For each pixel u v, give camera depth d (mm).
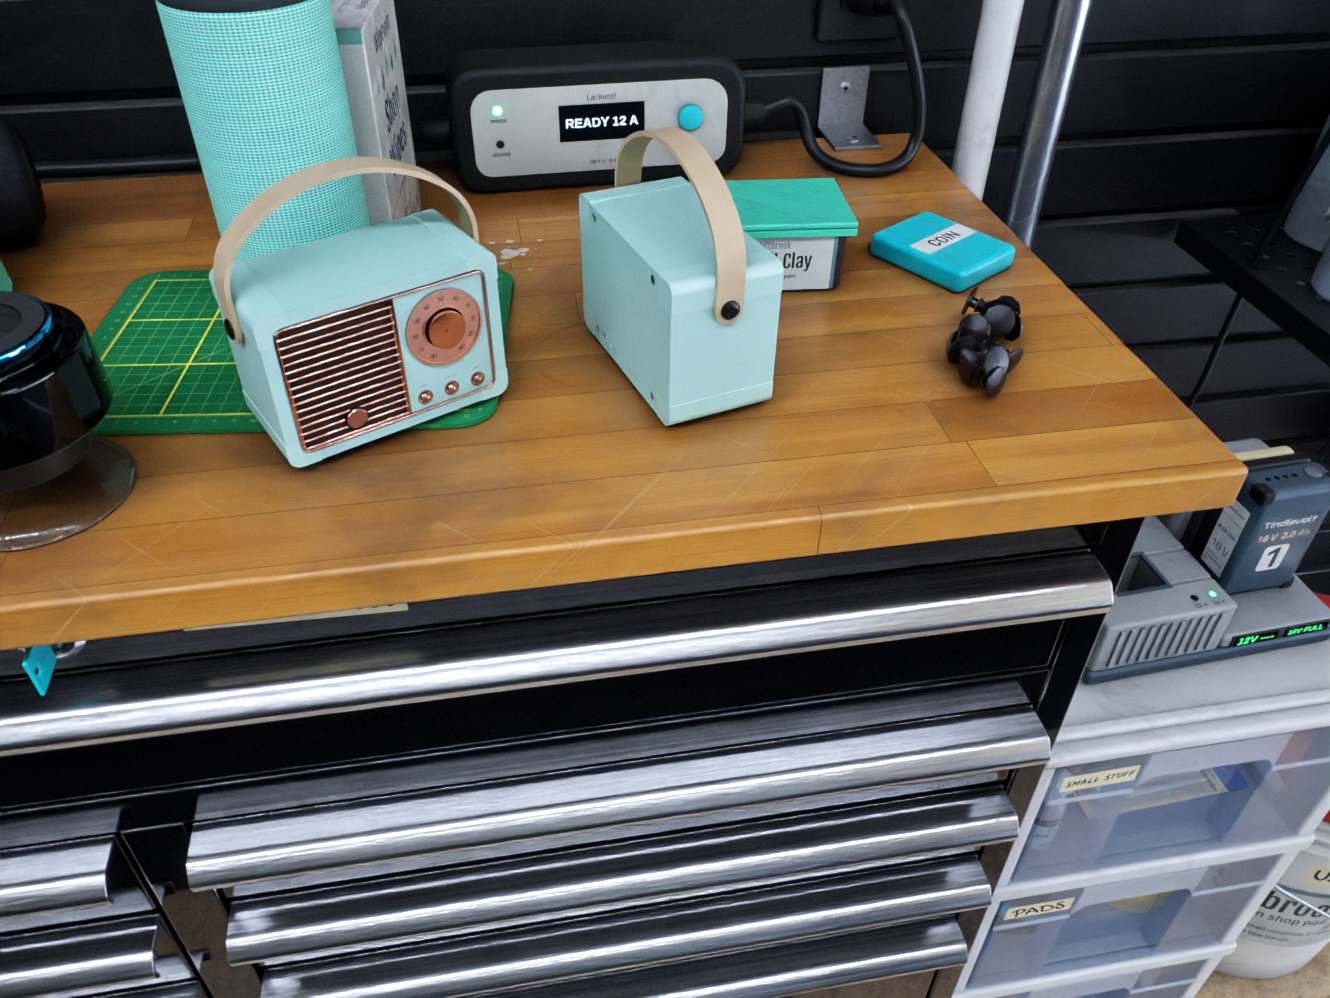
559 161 763
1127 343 1092
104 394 471
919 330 625
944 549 576
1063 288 667
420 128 752
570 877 687
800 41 834
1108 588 580
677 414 532
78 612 449
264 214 452
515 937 749
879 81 866
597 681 594
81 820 592
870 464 523
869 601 565
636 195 565
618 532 481
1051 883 922
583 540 477
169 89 788
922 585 575
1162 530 887
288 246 547
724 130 772
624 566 489
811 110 872
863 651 620
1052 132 824
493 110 730
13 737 500
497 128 739
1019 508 511
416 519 487
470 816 620
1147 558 858
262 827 613
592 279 585
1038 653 651
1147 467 523
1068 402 567
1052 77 798
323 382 489
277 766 592
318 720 574
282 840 607
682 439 538
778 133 874
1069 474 518
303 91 507
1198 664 863
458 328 511
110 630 458
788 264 645
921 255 668
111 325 614
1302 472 824
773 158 830
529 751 624
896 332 623
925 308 645
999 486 510
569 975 740
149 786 584
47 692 511
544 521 487
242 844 604
